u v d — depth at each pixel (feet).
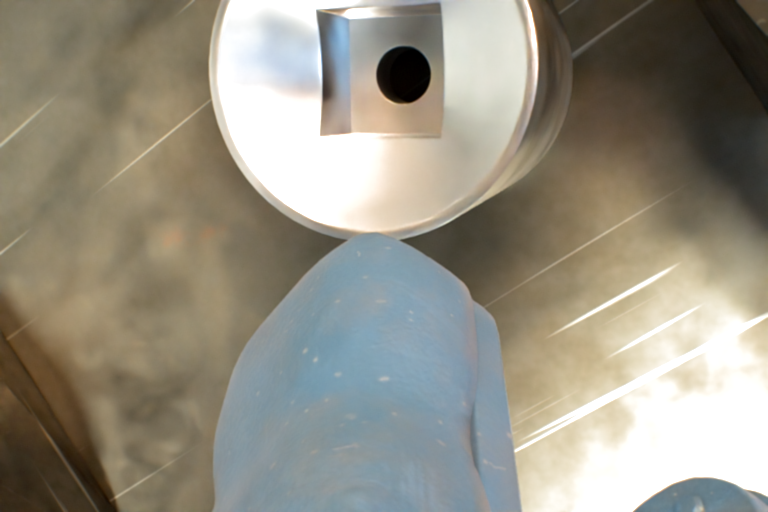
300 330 0.204
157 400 0.636
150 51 0.587
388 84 0.464
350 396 0.181
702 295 0.511
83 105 0.610
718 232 0.502
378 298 0.202
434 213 0.384
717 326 0.512
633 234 0.516
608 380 0.536
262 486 0.167
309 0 0.400
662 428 0.532
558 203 0.526
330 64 0.424
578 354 0.539
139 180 0.608
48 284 0.646
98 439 0.658
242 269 0.597
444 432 0.179
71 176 0.623
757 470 0.520
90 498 0.650
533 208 0.531
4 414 0.626
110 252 0.625
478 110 0.382
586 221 0.523
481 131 0.380
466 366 0.198
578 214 0.524
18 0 0.610
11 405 0.636
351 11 0.416
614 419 0.540
